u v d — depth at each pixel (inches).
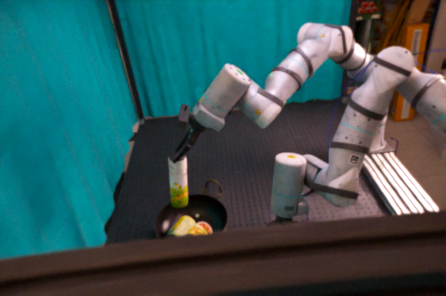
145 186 66.47
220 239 6.16
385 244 6.15
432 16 131.22
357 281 5.48
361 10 110.12
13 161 36.30
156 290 5.45
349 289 5.57
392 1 157.67
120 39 76.53
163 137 80.56
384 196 57.75
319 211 57.62
